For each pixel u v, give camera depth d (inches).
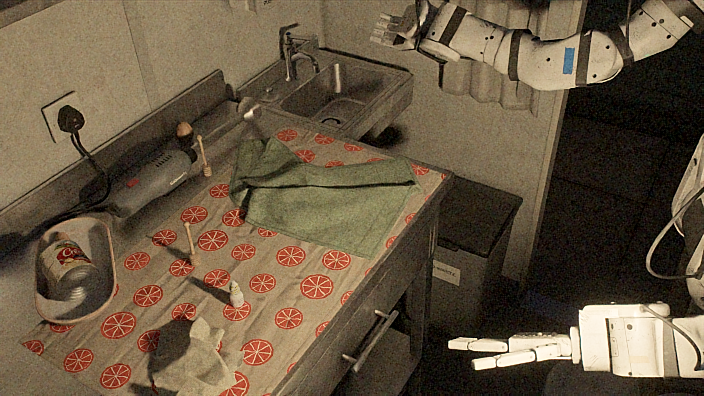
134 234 53.94
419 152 87.21
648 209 107.91
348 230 53.31
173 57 62.43
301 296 48.01
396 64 80.99
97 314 46.28
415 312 70.29
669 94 118.67
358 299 48.42
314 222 53.90
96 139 57.50
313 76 77.75
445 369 84.69
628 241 102.18
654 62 116.50
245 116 64.48
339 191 56.39
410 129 85.77
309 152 62.20
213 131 61.88
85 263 47.08
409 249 55.20
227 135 64.99
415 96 82.25
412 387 79.06
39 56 50.15
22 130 50.90
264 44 74.07
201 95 66.59
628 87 121.74
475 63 72.50
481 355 86.22
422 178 58.53
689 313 45.42
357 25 80.78
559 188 112.89
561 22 66.88
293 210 54.53
